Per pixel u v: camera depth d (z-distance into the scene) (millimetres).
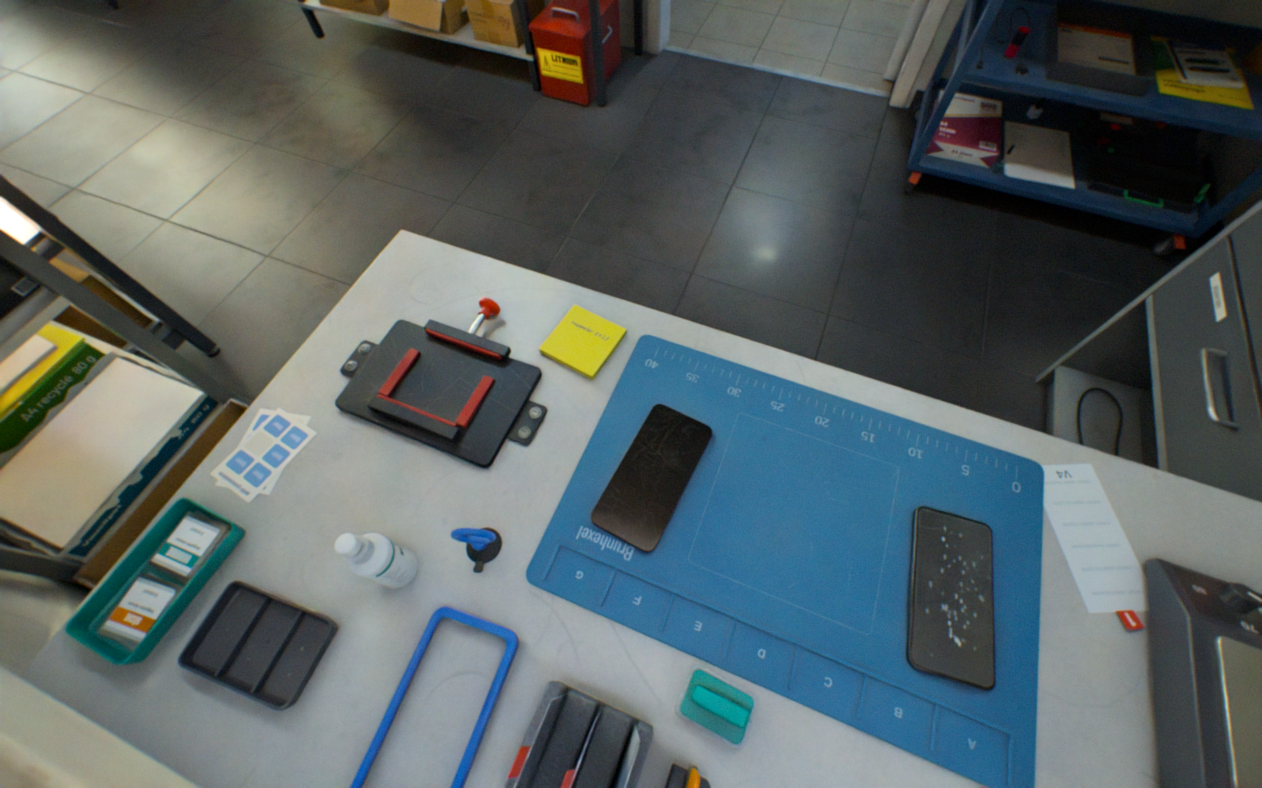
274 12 2569
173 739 451
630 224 1851
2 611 627
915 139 1864
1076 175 1774
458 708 460
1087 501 546
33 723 91
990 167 1797
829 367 627
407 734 451
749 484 554
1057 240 1799
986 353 1578
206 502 552
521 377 612
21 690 99
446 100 2212
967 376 1540
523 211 1886
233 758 444
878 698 459
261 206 1908
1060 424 1354
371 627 492
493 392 603
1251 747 400
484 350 617
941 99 1617
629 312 669
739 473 560
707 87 2243
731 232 1829
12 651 542
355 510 547
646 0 2206
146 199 1931
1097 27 1636
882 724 450
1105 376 1414
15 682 101
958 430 586
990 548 512
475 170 1995
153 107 2202
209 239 1830
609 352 629
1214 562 515
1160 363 1079
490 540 493
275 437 587
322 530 537
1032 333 1612
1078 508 542
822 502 544
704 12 2541
